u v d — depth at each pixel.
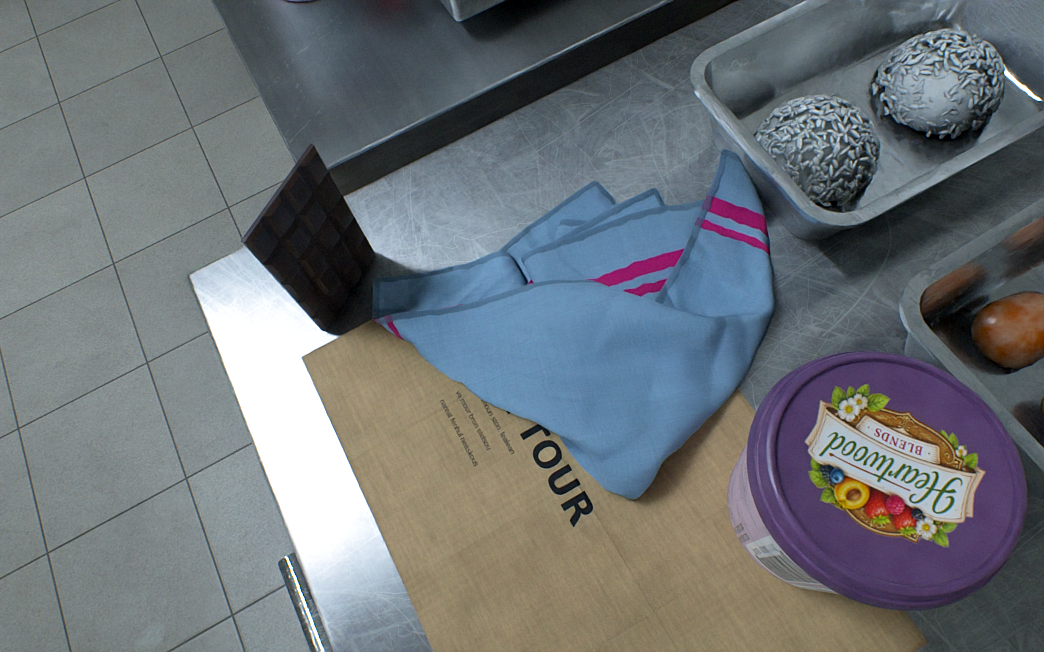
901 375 0.299
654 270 0.445
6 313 1.567
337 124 0.536
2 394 1.483
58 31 1.941
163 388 1.455
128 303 1.549
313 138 0.533
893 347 0.424
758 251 0.445
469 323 0.443
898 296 0.437
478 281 0.459
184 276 1.566
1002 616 0.359
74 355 1.506
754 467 0.294
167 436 1.409
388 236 0.490
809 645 0.358
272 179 1.658
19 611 1.291
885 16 0.495
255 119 1.741
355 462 0.420
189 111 1.772
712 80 0.460
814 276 0.448
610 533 0.390
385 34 0.572
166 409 1.434
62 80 1.859
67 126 1.788
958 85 0.454
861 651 0.355
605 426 0.385
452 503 0.405
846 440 0.290
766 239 0.452
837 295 0.441
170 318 1.524
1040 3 0.462
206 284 0.487
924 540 0.272
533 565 0.387
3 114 1.826
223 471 1.368
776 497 0.281
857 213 0.391
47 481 1.392
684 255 0.437
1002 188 0.462
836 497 0.281
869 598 0.270
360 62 0.561
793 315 0.438
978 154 0.400
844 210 0.464
